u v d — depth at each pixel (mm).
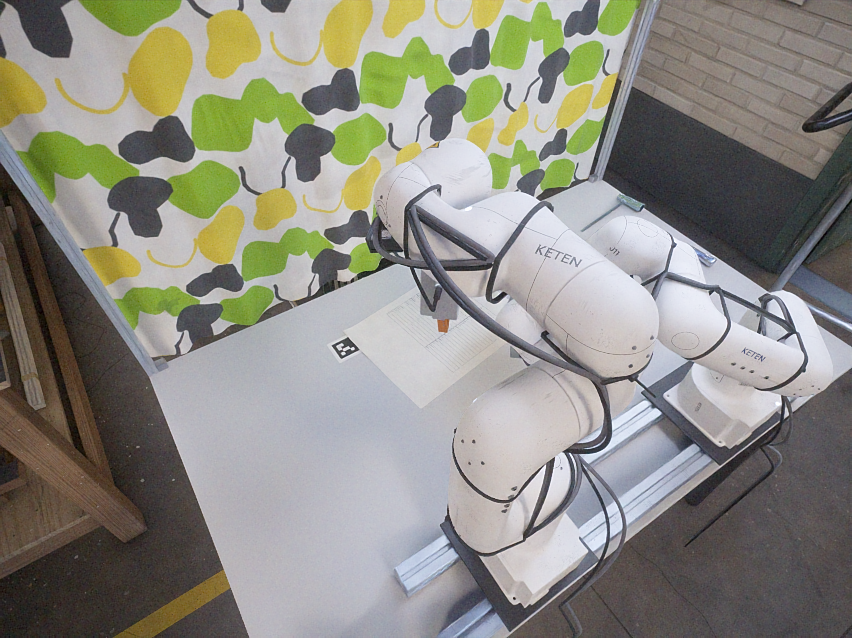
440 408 1055
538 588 735
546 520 620
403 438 1012
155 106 800
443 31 991
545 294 439
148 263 970
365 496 938
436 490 947
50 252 2485
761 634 1529
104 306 935
